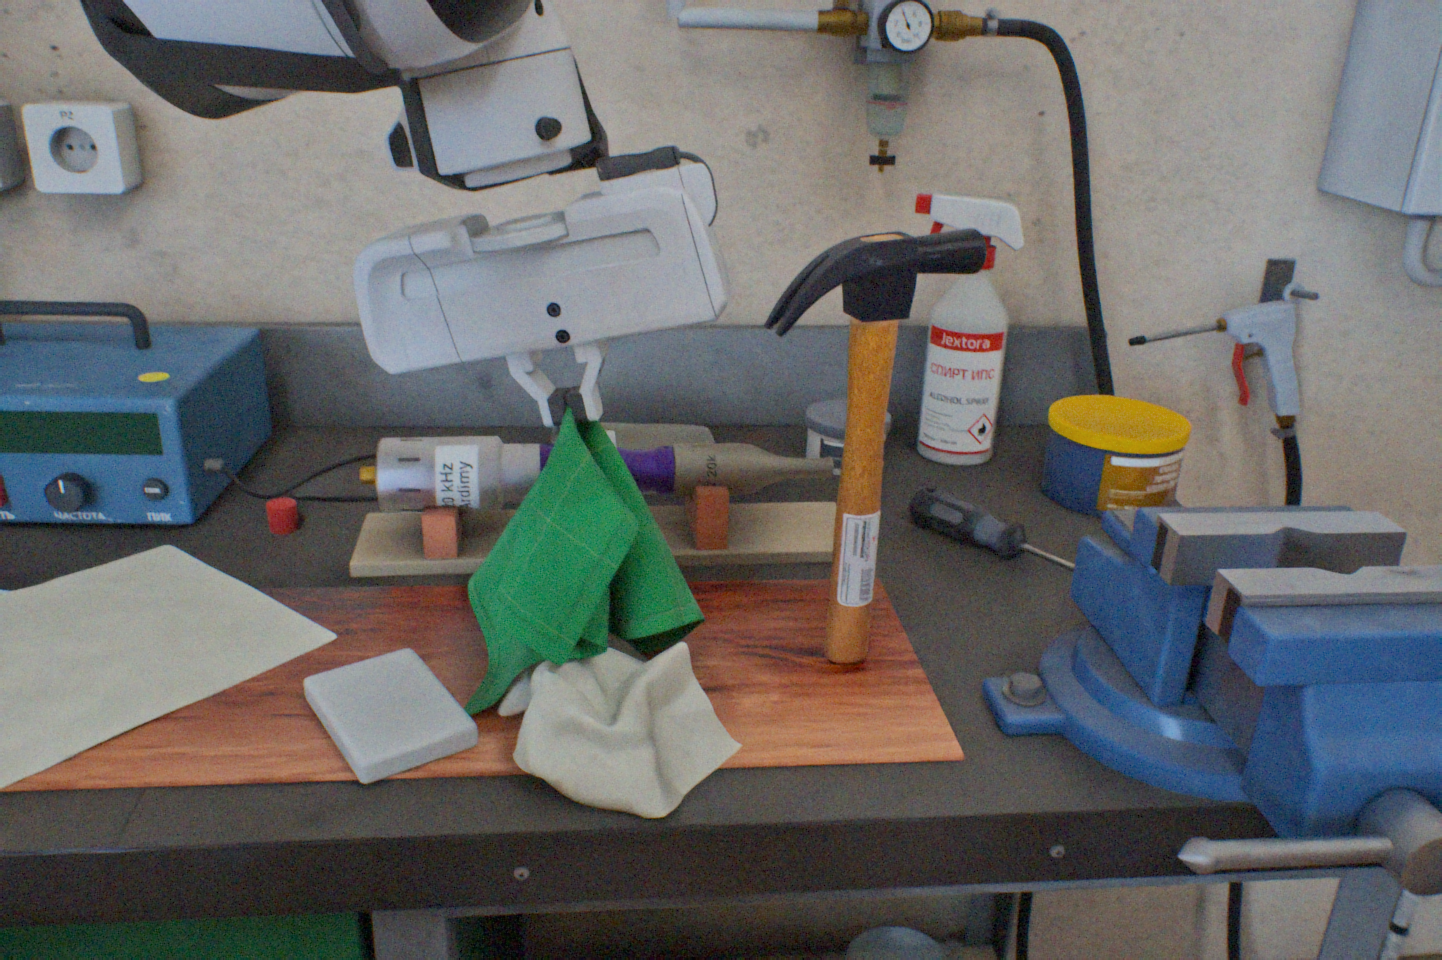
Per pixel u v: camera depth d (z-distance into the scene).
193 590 0.813
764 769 0.654
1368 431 1.263
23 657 0.722
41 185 0.997
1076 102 1.045
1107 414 1.016
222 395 0.958
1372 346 1.225
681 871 0.619
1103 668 0.700
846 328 1.144
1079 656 0.716
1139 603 0.678
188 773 0.628
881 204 1.118
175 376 0.912
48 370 0.916
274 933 0.649
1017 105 1.095
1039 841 0.634
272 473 1.020
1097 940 1.509
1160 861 0.648
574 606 0.633
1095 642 0.728
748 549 0.884
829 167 1.100
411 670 0.699
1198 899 1.499
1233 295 1.188
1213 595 0.565
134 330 0.970
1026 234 1.143
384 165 1.061
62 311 0.960
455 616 0.792
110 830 0.591
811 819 0.616
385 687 0.681
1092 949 1.515
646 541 0.673
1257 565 0.609
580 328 0.622
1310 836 0.534
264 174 1.054
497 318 0.625
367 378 1.111
